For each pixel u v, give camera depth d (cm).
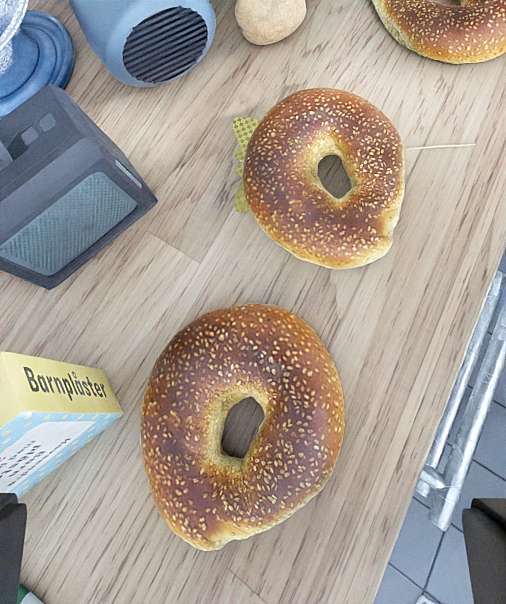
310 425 24.3
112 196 30.3
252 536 24.9
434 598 83.2
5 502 8.4
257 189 30.8
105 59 34.3
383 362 27.2
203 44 36.7
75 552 26.2
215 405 26.3
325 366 25.7
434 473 32.3
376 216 28.9
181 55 36.4
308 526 24.6
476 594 8.0
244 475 24.4
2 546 7.8
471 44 32.7
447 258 28.9
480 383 33.9
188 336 27.6
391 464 25.0
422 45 34.0
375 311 28.5
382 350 27.5
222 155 35.4
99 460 28.0
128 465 27.6
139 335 30.8
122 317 31.6
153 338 30.5
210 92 38.2
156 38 34.3
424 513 88.3
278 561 24.2
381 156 30.1
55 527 27.0
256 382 25.8
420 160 32.0
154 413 26.2
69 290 33.2
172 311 31.0
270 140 31.6
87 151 26.8
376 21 37.9
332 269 30.1
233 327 27.0
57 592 25.6
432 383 26.2
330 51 37.6
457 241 29.3
